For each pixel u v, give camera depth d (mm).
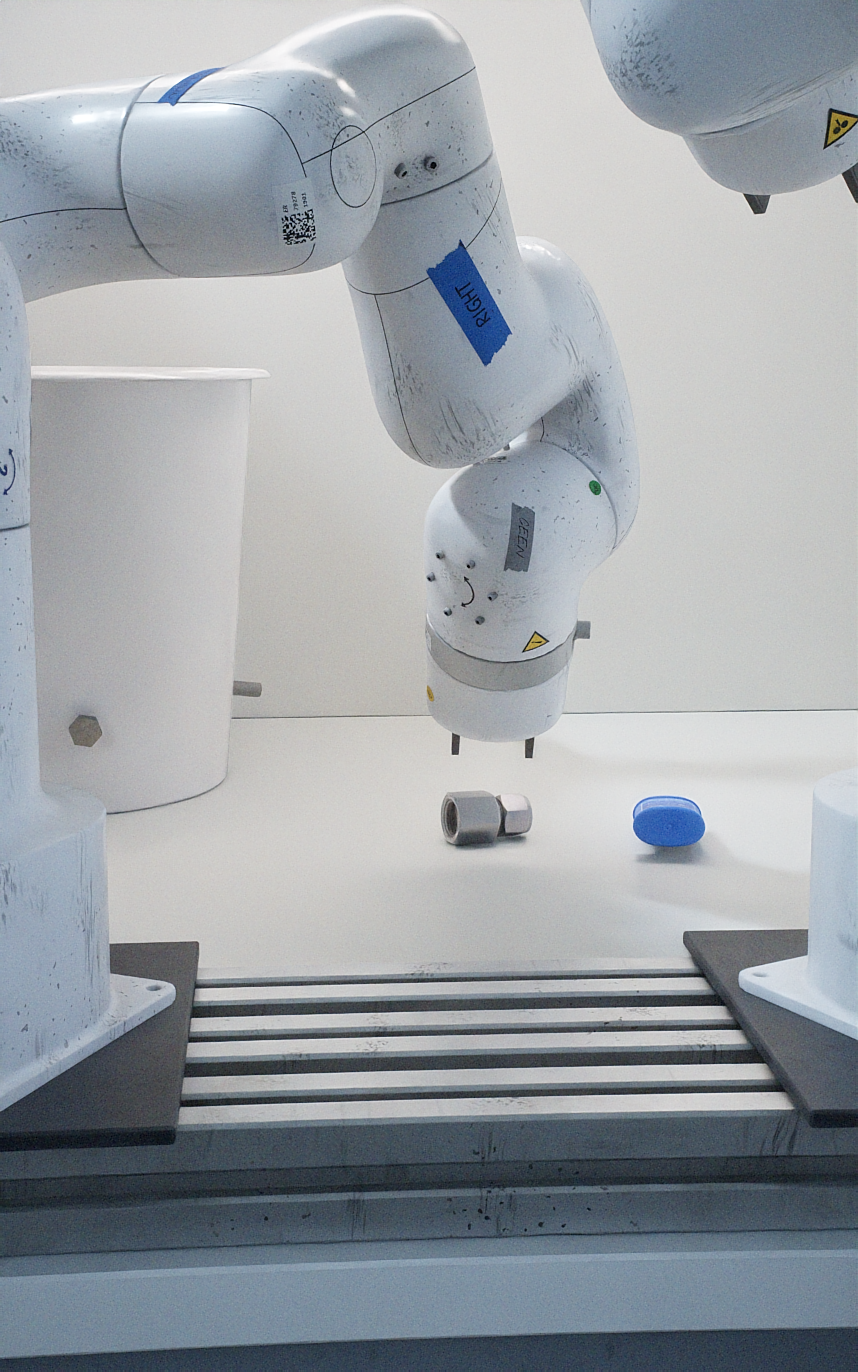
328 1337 583
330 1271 579
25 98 773
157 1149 581
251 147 707
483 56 1351
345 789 1191
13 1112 577
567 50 1354
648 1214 596
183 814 1128
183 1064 616
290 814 1127
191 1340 580
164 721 1135
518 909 936
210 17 1334
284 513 1397
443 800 1066
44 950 598
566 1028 667
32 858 588
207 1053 639
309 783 1208
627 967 726
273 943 884
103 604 1095
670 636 1433
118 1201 585
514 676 932
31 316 1360
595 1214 595
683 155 1372
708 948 731
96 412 1066
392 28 762
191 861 1025
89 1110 578
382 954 867
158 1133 565
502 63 1352
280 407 1383
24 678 616
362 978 717
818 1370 606
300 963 855
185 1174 591
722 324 1395
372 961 858
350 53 741
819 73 607
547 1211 593
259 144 706
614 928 906
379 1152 586
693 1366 603
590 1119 589
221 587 1159
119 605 1099
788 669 1444
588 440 913
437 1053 641
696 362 1398
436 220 796
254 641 1412
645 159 1371
